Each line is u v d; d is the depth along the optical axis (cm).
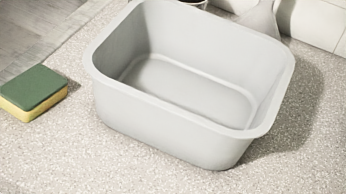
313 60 110.8
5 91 83.1
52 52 96.7
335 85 105.9
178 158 84.0
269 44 92.6
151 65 98.8
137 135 83.7
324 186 85.7
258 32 93.6
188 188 80.0
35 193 74.7
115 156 81.8
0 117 83.3
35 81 85.9
